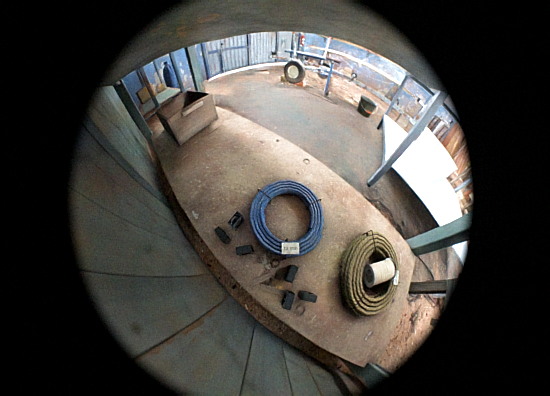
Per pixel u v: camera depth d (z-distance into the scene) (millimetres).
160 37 67
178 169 496
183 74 1488
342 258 344
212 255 510
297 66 1342
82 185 70
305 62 1648
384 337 190
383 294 239
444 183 561
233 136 592
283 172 493
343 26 77
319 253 361
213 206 421
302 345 334
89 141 100
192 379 54
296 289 313
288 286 317
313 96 1390
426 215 631
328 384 140
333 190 465
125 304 68
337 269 335
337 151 864
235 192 448
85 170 82
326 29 119
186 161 518
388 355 211
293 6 55
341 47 2162
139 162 457
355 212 424
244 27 168
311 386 125
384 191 721
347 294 265
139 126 530
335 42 2136
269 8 65
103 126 175
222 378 81
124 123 414
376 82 2270
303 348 325
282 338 355
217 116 671
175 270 259
